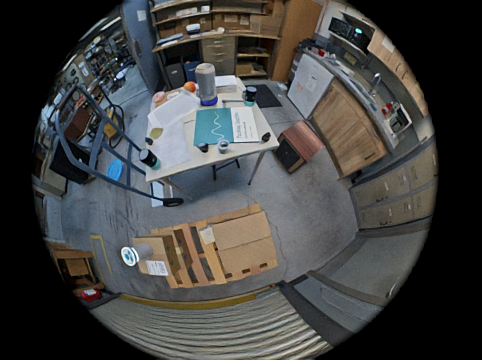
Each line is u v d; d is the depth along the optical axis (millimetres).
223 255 727
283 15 701
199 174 1264
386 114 603
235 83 613
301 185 1262
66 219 762
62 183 834
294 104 1647
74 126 649
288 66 1618
